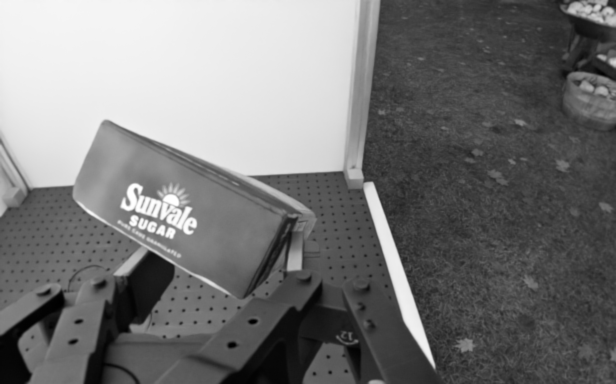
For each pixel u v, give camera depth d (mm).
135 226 137
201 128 821
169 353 85
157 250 136
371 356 81
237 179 186
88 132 803
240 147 863
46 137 801
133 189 138
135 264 131
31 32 640
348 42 713
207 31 679
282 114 811
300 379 102
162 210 136
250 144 859
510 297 1413
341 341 109
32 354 108
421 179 2025
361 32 663
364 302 100
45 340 111
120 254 720
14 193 822
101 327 88
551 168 2097
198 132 827
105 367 80
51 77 707
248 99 781
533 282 1462
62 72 703
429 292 1446
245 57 719
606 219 1750
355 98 754
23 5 604
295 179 907
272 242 132
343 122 836
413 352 80
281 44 707
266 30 687
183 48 697
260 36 694
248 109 797
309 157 896
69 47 671
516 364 1193
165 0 634
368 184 892
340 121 834
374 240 743
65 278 671
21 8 607
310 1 656
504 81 3127
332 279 678
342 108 811
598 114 2410
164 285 152
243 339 80
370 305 98
